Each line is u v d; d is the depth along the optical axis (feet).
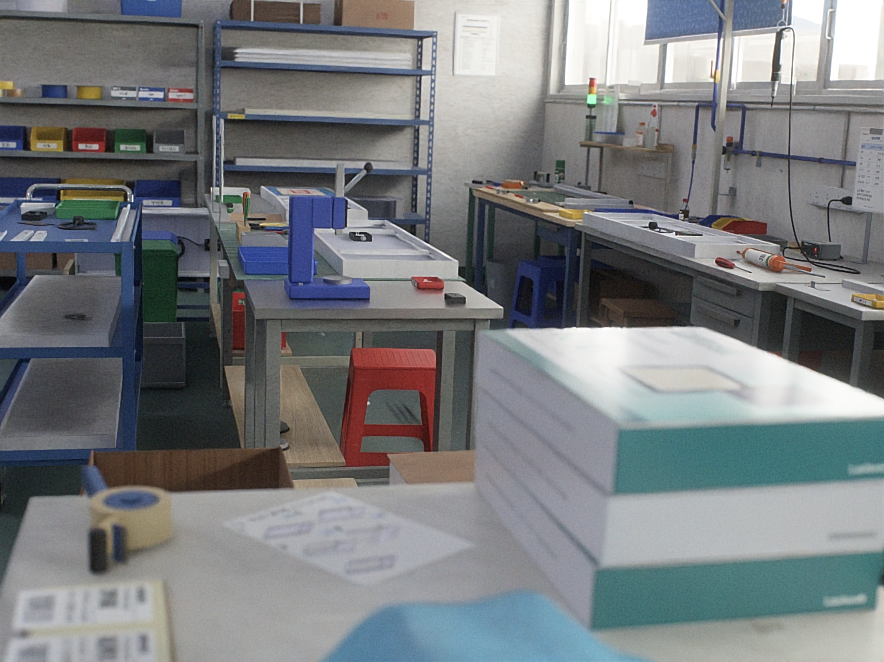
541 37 27.616
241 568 4.773
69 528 5.118
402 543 5.118
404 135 27.331
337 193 10.210
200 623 4.254
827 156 15.995
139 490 5.135
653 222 16.570
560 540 4.634
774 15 17.005
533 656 3.186
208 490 7.990
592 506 4.319
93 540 4.592
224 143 26.405
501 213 28.271
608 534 4.222
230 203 17.941
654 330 5.909
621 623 4.339
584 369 4.950
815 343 12.947
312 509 5.494
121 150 24.515
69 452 11.467
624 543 4.246
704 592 4.397
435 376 11.956
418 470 7.860
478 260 24.027
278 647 4.095
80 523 5.184
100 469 7.785
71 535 5.038
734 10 18.215
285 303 9.871
